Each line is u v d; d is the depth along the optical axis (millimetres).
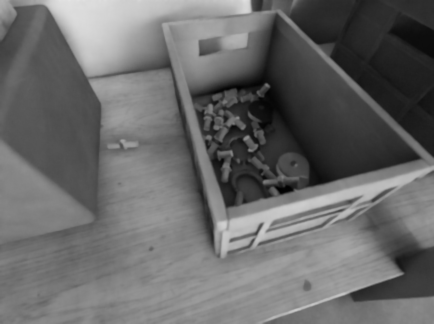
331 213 266
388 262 304
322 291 284
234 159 389
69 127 311
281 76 430
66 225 317
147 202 356
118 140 432
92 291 285
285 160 374
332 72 298
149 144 426
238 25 398
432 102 322
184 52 413
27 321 267
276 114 467
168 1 490
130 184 375
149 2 482
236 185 359
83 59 541
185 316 269
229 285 288
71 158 297
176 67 298
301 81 371
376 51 383
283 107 448
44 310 273
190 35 391
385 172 201
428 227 332
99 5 464
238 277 294
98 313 271
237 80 496
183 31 382
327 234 326
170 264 303
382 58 376
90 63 552
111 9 475
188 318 268
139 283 290
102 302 278
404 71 348
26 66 243
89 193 328
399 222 336
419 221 337
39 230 308
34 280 292
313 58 329
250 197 356
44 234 327
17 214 264
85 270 299
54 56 313
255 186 368
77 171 306
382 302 418
